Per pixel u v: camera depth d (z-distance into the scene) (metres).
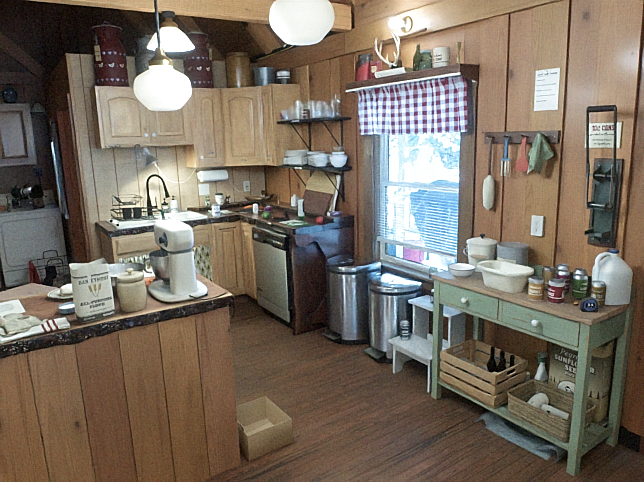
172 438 2.265
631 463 2.391
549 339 2.340
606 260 2.333
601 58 2.360
